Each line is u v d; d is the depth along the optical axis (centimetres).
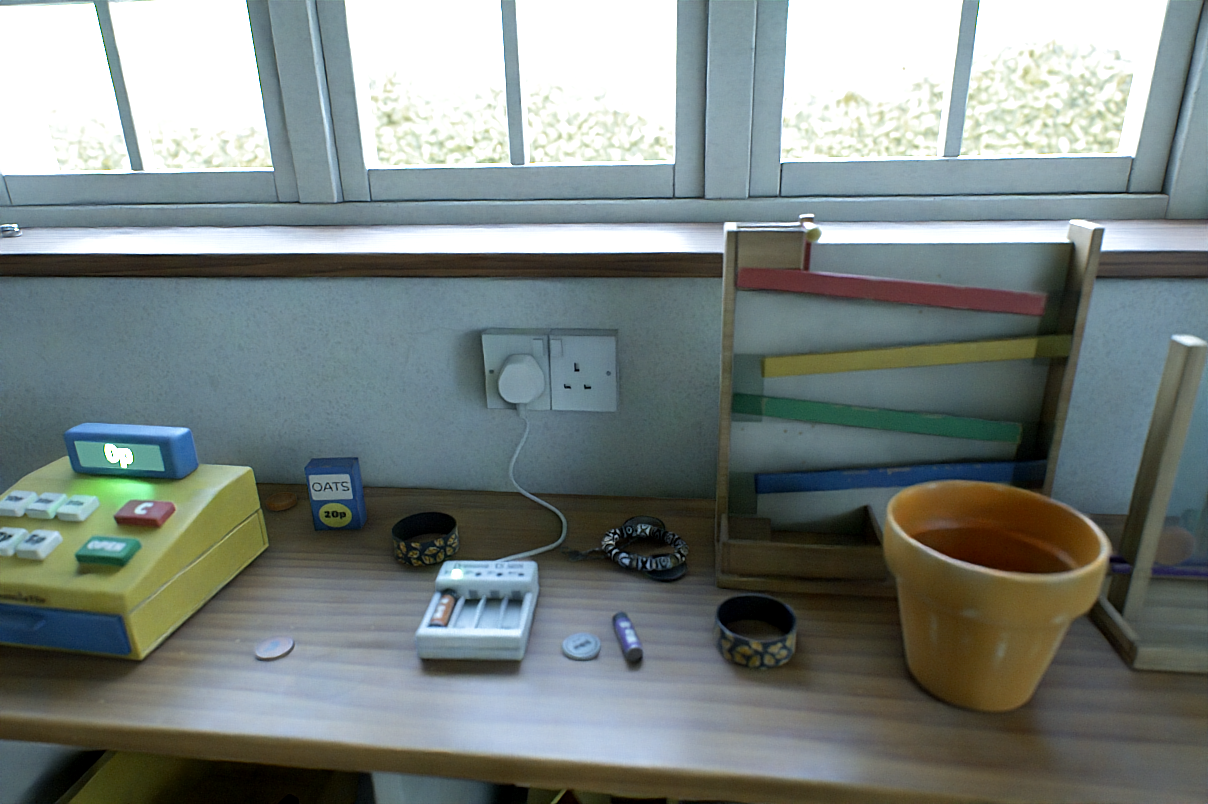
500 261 80.0
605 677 59.5
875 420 68.9
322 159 102.2
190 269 84.6
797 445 74.0
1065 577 48.2
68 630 61.7
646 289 81.7
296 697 58.2
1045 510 58.0
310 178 103.3
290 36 97.2
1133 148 92.1
